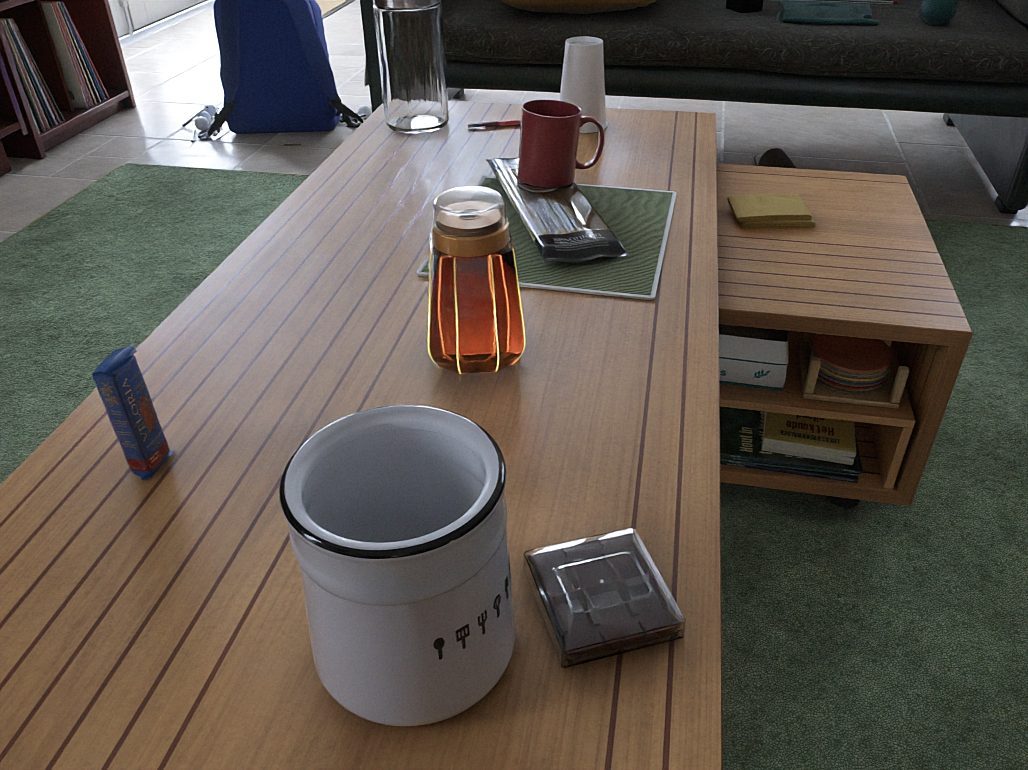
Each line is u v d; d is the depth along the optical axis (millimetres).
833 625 1035
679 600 605
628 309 936
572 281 984
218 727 528
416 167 1291
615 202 1165
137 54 3370
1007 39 1796
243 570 634
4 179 2301
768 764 889
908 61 1807
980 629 1022
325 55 2391
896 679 968
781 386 1102
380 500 571
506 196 1187
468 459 526
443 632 478
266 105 2508
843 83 1876
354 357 867
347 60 3225
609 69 1972
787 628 1030
